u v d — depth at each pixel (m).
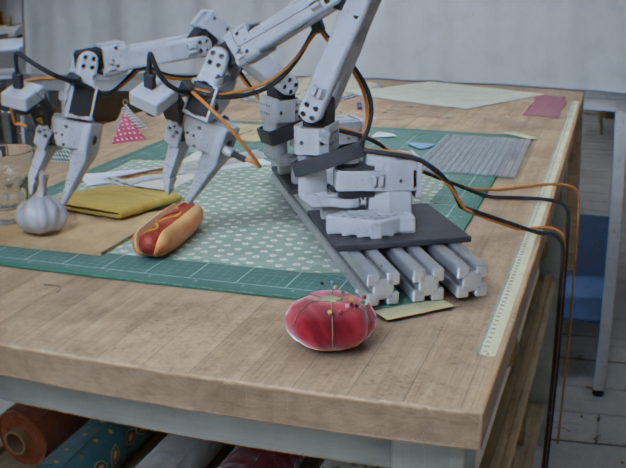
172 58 1.036
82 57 0.996
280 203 1.199
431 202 1.201
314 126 0.933
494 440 1.519
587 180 5.426
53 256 0.990
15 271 0.951
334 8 0.894
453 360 0.737
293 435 0.895
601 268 3.130
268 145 1.146
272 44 0.920
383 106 2.003
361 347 0.764
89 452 1.330
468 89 2.271
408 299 0.861
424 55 2.554
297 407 0.692
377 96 2.139
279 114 1.114
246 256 0.987
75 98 0.996
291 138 1.127
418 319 0.822
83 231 1.067
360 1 0.877
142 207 1.131
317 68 0.901
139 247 0.964
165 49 1.032
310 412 0.690
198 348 0.762
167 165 1.004
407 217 0.930
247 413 0.707
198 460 1.369
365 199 0.995
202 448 1.388
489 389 0.685
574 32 2.407
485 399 0.669
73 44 2.864
